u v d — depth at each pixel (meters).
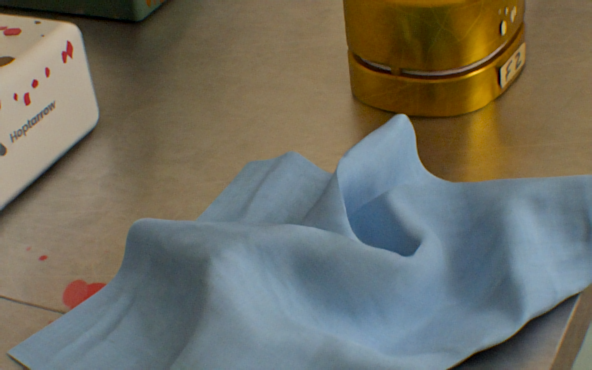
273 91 0.624
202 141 0.588
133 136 0.600
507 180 0.474
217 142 0.585
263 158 0.567
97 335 0.465
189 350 0.419
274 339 0.413
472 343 0.424
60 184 0.568
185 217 0.532
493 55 0.584
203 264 0.444
